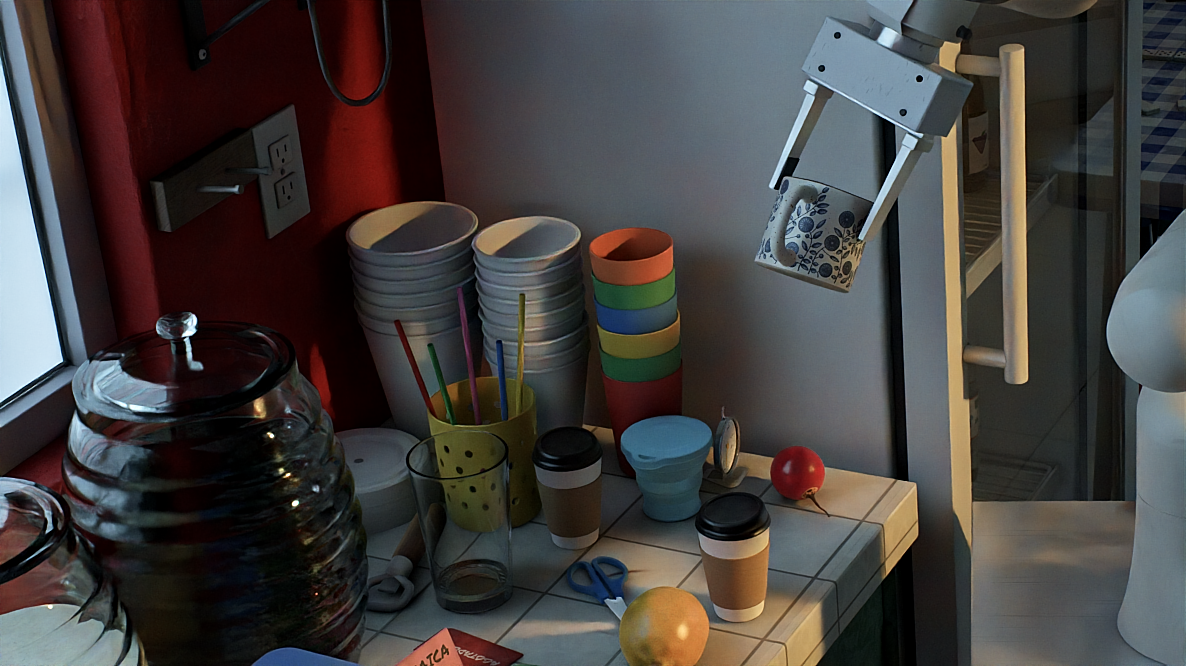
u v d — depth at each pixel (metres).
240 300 2.441
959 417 2.487
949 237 2.392
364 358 2.647
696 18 2.406
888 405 2.496
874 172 2.387
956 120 2.363
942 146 2.342
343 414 2.627
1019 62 2.313
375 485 2.465
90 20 2.223
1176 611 2.196
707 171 2.474
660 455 2.404
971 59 2.335
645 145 2.495
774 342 2.524
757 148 2.436
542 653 2.261
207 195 2.346
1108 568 2.367
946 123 2.209
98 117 2.268
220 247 2.402
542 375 2.503
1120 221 2.881
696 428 2.447
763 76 2.399
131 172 2.279
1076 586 2.343
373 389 2.670
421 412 2.580
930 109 2.173
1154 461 2.165
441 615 2.332
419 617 2.332
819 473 2.444
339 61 2.531
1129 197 2.880
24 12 2.205
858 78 2.205
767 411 2.564
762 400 2.562
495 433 2.409
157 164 2.302
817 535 2.405
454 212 2.585
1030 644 2.264
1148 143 3.405
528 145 2.563
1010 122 2.337
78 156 2.292
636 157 2.507
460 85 2.571
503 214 2.616
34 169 2.269
